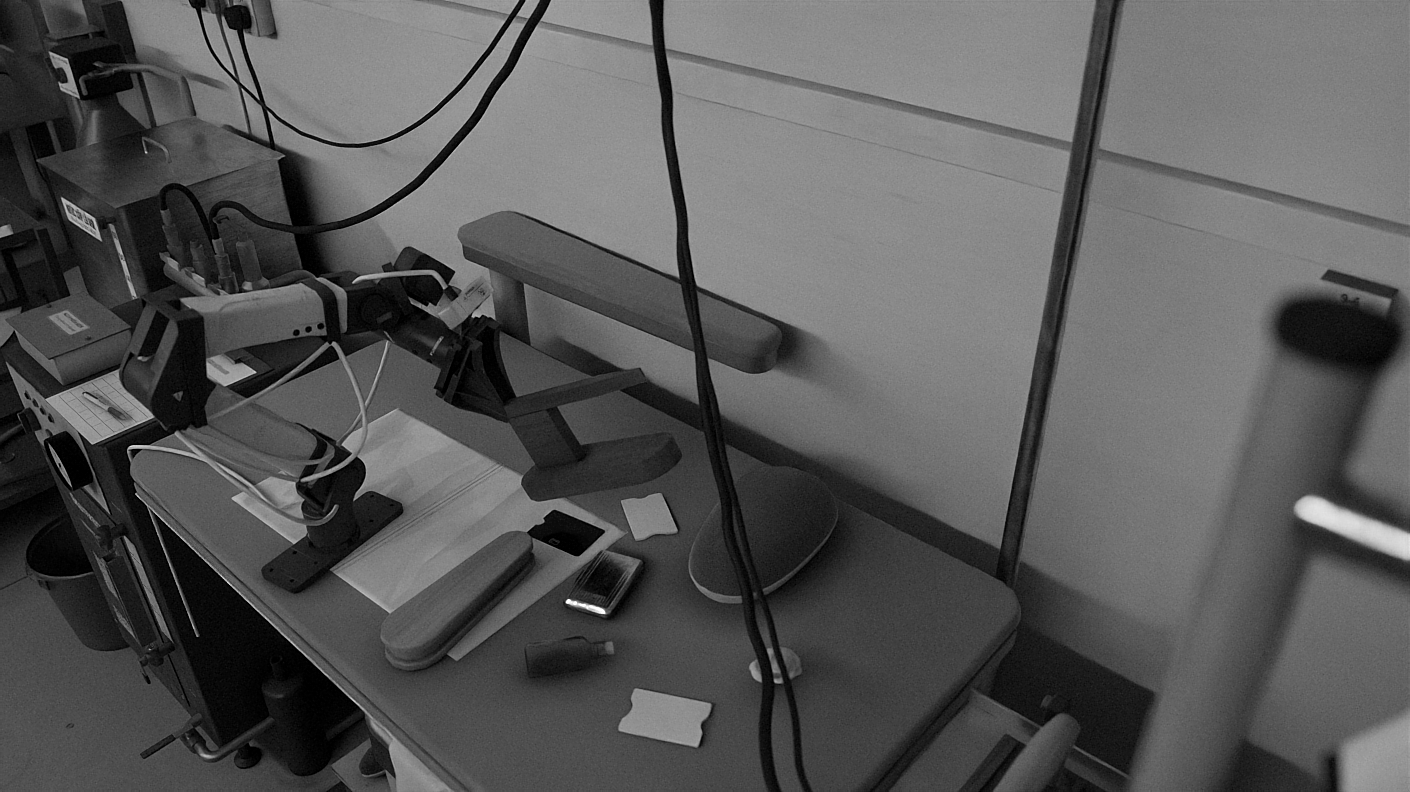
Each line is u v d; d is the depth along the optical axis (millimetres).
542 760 1128
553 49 1670
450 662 1248
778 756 1128
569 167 1821
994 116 1246
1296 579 296
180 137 2500
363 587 1355
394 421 1677
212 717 2057
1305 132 1024
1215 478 1244
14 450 2944
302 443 1304
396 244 2340
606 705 1190
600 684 1217
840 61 1360
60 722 2306
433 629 1235
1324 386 262
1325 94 998
